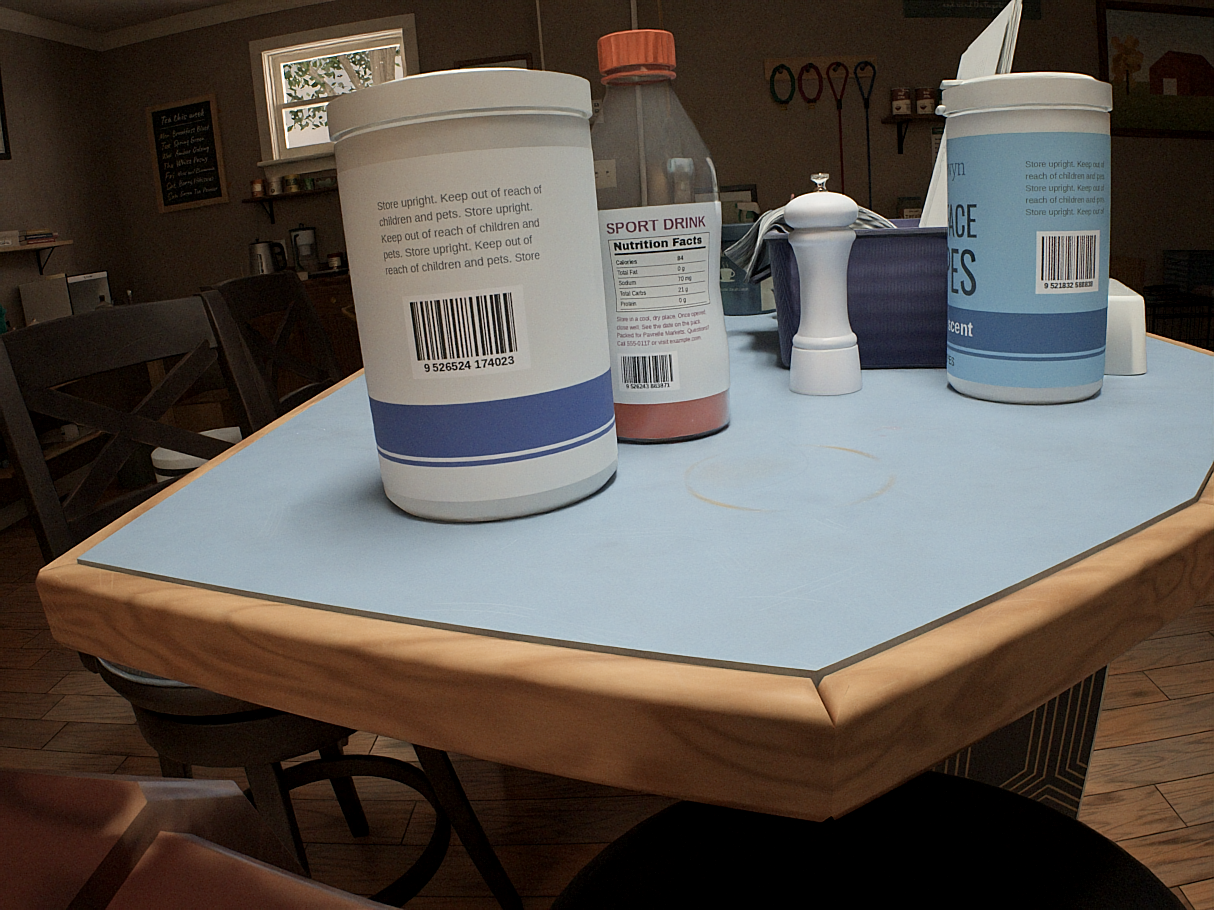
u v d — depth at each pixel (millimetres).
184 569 352
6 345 934
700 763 241
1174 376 548
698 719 237
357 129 345
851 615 269
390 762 1301
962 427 467
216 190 4371
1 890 58
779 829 523
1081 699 783
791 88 3186
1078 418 465
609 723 250
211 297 1182
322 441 560
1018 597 266
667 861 506
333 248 4468
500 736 269
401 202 340
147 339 1122
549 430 376
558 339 369
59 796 72
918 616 263
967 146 484
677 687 240
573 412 383
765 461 436
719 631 267
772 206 3385
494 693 264
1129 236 3348
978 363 516
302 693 303
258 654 306
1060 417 470
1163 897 414
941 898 444
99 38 4069
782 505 372
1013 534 317
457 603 302
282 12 4087
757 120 3283
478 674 264
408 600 308
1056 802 823
